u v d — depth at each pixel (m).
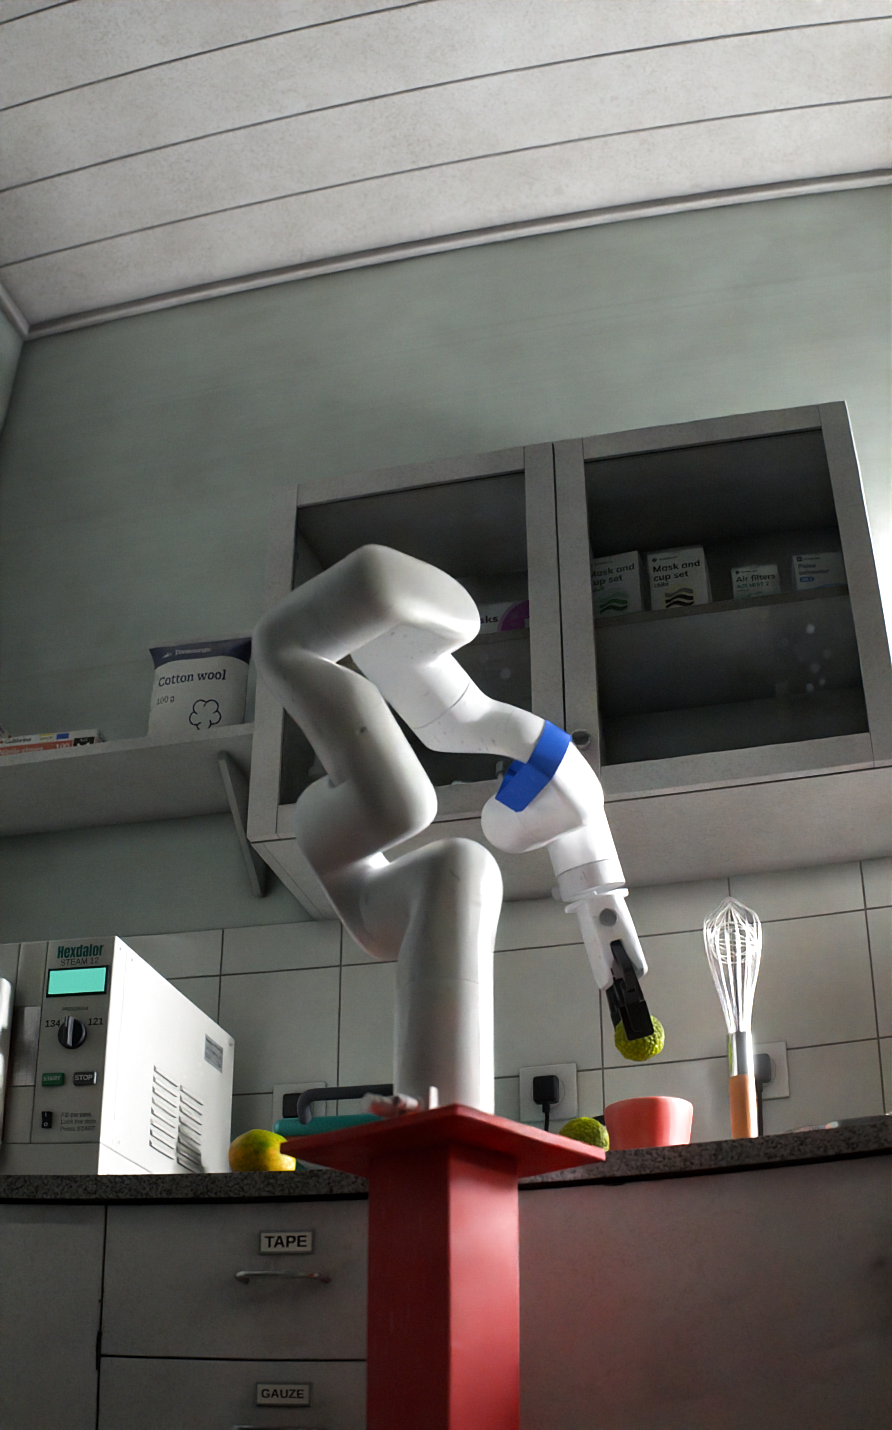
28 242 3.209
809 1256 1.586
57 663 2.945
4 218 3.145
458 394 3.021
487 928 1.580
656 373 2.928
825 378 2.828
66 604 3.011
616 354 2.975
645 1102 1.835
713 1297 1.591
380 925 1.628
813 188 3.053
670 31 2.760
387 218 3.184
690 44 2.785
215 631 2.885
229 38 2.773
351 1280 1.697
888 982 2.256
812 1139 1.636
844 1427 1.482
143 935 2.609
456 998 1.522
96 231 3.192
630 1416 1.546
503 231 3.187
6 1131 1.952
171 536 3.026
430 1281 1.371
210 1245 1.756
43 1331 1.745
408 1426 1.317
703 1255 1.617
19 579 3.076
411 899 1.589
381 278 3.235
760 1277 1.589
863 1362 1.512
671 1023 2.313
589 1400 1.566
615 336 2.998
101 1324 1.740
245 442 3.098
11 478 3.225
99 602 2.991
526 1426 1.567
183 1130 2.155
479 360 3.052
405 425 3.015
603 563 2.457
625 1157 1.679
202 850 2.665
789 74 2.835
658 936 2.386
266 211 3.161
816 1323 1.547
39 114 2.909
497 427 2.956
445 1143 1.427
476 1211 1.420
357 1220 1.732
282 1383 1.651
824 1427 1.487
